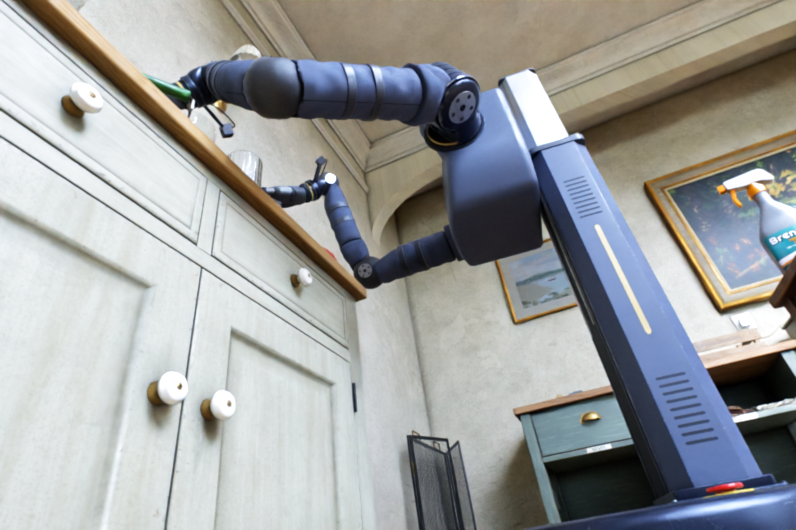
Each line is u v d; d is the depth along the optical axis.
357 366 0.918
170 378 0.440
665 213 2.622
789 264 0.820
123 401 0.422
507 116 0.892
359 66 0.726
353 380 0.880
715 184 2.620
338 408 0.786
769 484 0.528
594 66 2.720
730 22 2.514
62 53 0.486
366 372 2.064
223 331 0.577
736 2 2.503
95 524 0.363
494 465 2.391
